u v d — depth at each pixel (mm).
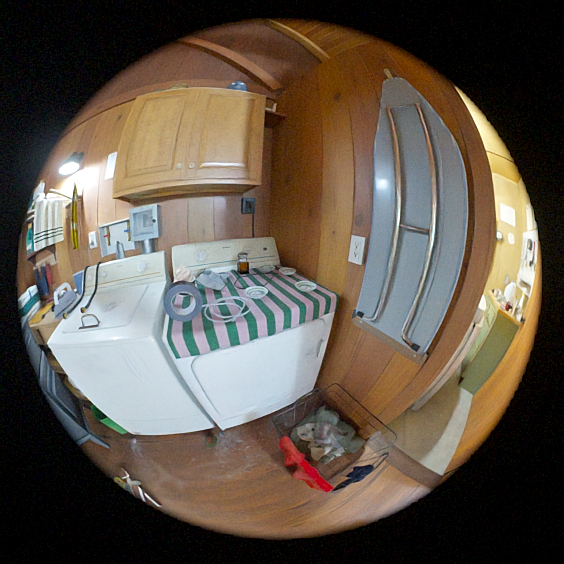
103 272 570
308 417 816
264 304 595
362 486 238
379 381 575
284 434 725
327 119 547
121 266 655
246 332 497
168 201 869
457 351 465
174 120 452
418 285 363
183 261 840
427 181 275
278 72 666
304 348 700
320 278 887
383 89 196
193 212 992
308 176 805
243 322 491
